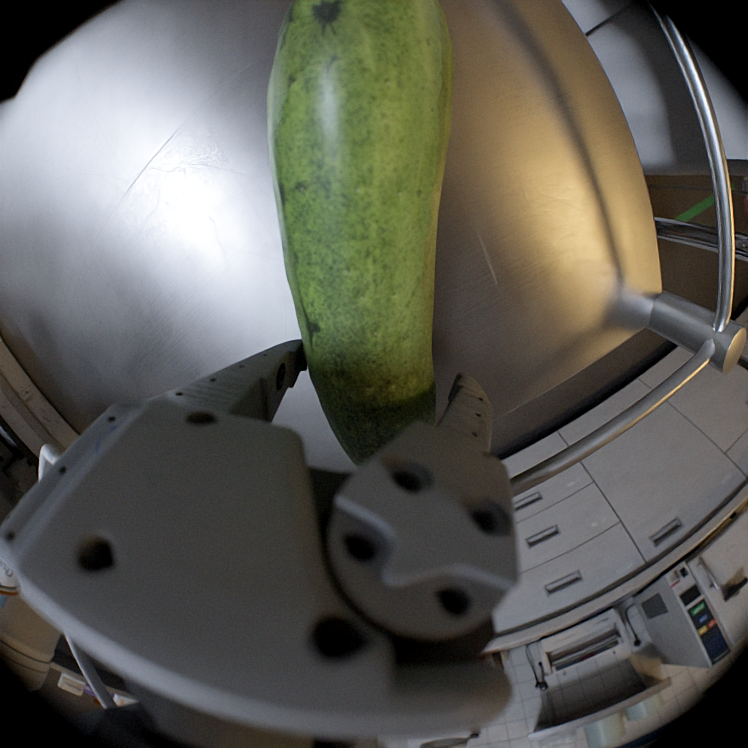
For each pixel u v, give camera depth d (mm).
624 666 493
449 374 116
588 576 625
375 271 56
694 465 586
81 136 52
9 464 78
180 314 98
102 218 74
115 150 60
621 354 1070
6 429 77
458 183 79
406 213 51
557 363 115
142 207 75
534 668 751
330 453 138
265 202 80
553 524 856
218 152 69
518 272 94
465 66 55
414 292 64
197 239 84
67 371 109
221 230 84
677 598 357
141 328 100
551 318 103
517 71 54
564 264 92
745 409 497
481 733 577
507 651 870
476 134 69
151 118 57
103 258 82
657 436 780
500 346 110
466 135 70
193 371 112
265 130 67
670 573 429
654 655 433
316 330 67
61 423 123
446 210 83
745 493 349
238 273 92
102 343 102
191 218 80
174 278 91
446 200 82
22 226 63
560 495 925
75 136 51
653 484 677
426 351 78
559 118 62
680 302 83
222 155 70
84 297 89
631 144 61
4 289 77
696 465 579
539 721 505
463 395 78
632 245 84
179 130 62
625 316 102
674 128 95
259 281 94
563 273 93
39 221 66
